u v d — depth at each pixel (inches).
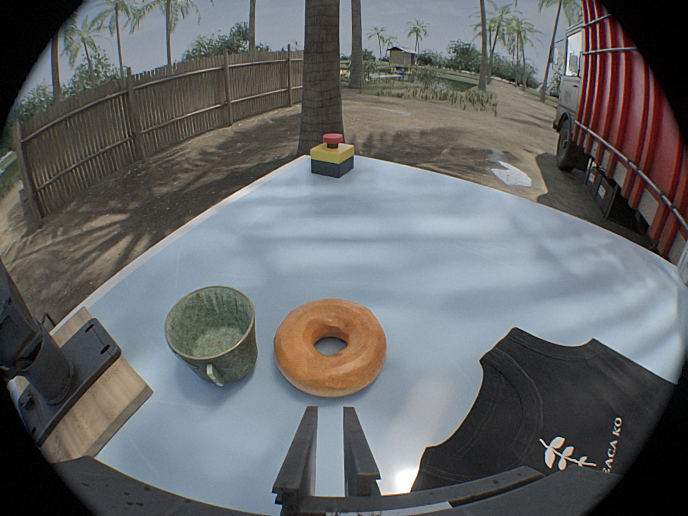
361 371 8.99
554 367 9.59
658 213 28.36
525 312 12.41
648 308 11.48
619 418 6.67
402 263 15.37
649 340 9.54
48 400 5.98
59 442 5.19
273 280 14.22
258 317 12.34
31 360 5.45
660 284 13.13
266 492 6.62
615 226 77.45
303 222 18.42
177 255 15.64
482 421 8.34
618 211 56.27
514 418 8.22
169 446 7.32
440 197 21.63
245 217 18.92
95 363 8.29
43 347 6.07
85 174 91.85
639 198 37.55
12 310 4.11
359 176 24.27
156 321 11.71
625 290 13.07
